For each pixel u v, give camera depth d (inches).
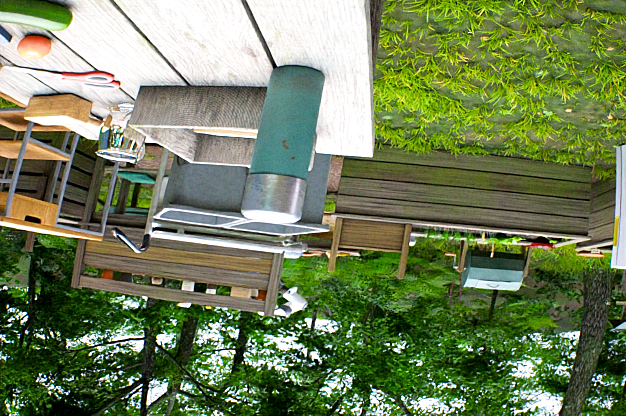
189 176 73.08
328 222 222.62
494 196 136.55
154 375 679.10
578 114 98.03
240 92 34.04
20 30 25.35
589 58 72.04
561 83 83.71
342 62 28.66
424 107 104.54
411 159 140.00
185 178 72.95
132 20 24.51
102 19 24.33
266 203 28.30
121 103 39.52
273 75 30.18
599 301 404.00
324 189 79.53
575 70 76.37
